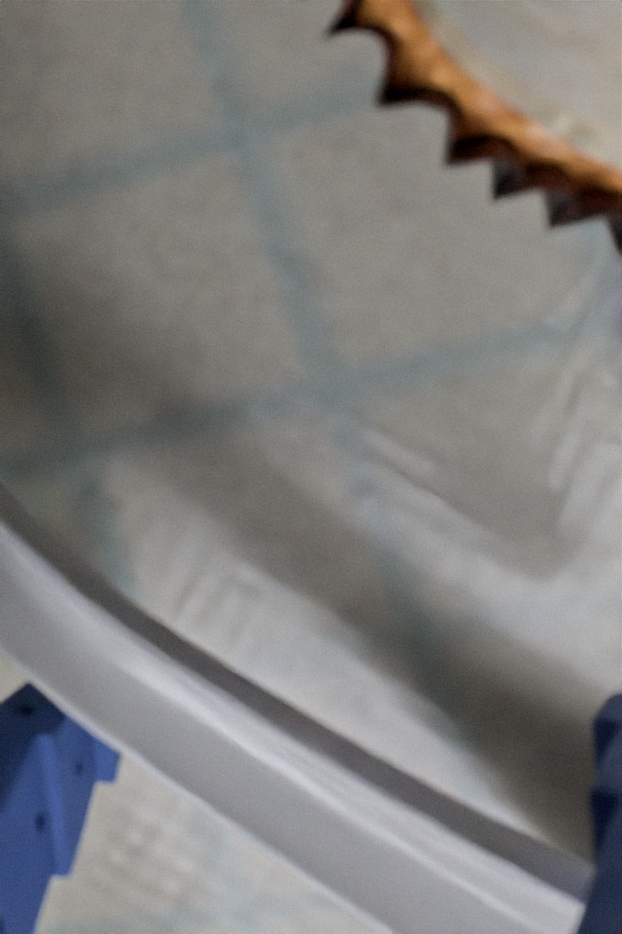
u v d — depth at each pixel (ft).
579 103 0.166
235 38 0.339
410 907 0.300
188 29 0.341
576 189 0.218
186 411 0.359
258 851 0.376
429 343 0.340
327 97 0.335
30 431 0.371
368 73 0.332
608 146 0.185
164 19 0.342
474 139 0.222
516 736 0.352
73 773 0.309
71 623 0.306
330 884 0.295
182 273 0.353
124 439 0.365
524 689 0.349
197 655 0.293
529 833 0.355
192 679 0.287
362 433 0.348
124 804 0.384
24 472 0.374
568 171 0.218
